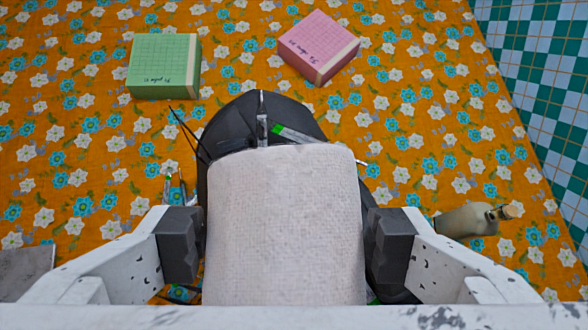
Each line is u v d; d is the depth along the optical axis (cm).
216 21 74.2
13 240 53.7
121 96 65.3
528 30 65.3
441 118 68.8
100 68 67.4
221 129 35.4
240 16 75.2
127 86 60.6
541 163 66.0
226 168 9.2
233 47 71.8
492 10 74.4
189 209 9.2
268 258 8.0
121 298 7.5
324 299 7.9
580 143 57.2
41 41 68.9
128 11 73.5
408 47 75.4
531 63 65.6
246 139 33.2
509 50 70.9
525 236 60.4
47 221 55.3
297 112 36.0
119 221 56.2
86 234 55.0
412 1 81.1
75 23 71.2
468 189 63.2
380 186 62.1
